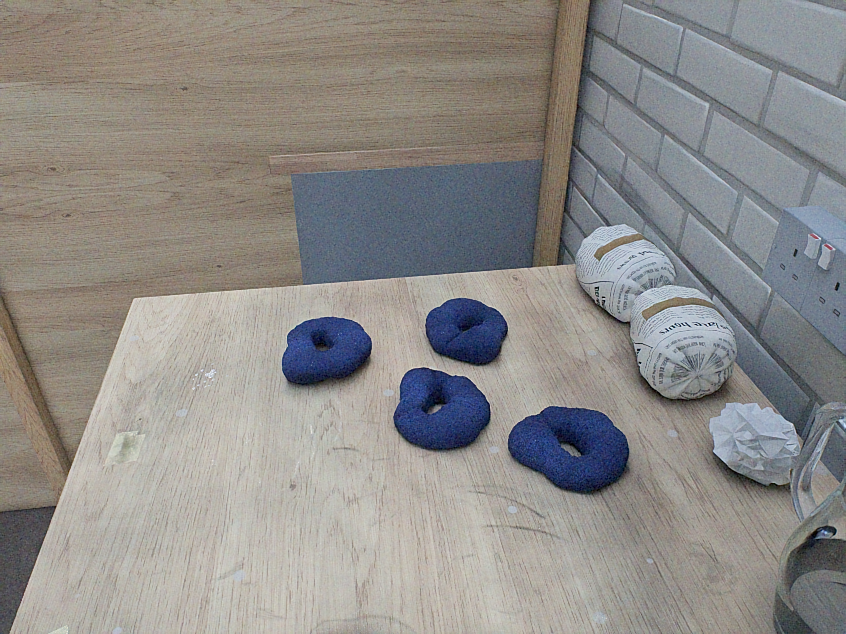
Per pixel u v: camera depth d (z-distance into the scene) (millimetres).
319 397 794
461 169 1423
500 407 779
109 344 1535
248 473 696
